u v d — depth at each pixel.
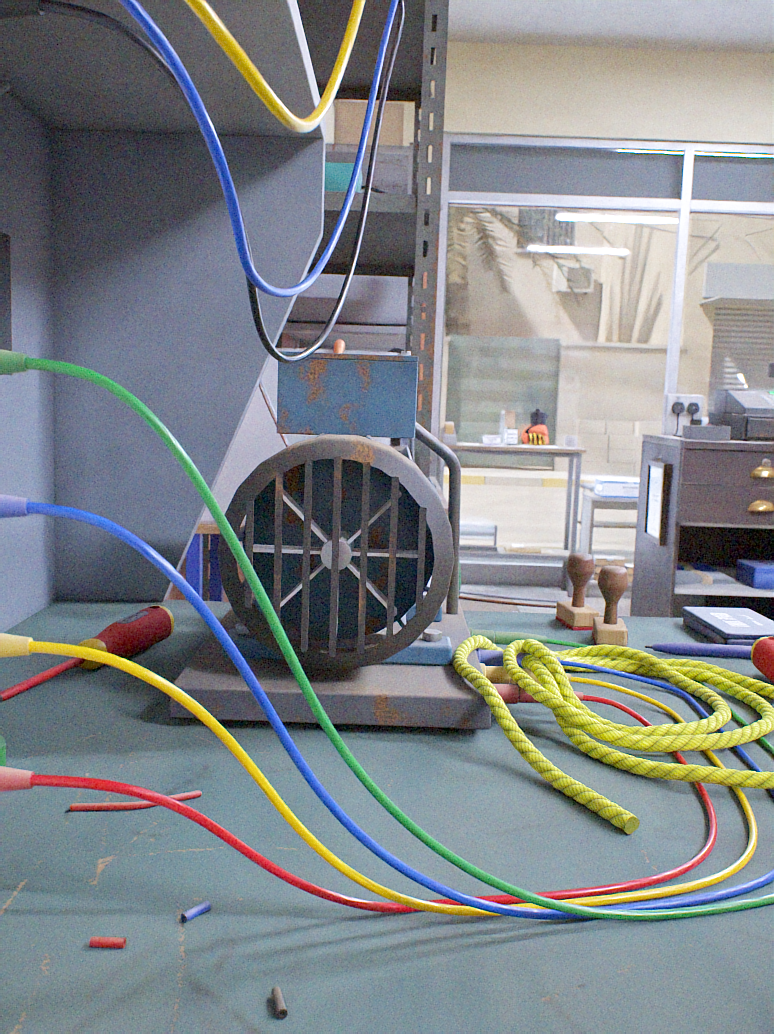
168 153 0.828
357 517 0.594
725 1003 0.318
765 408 3.534
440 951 0.342
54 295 0.845
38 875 0.384
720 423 3.756
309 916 0.361
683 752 0.547
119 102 0.745
